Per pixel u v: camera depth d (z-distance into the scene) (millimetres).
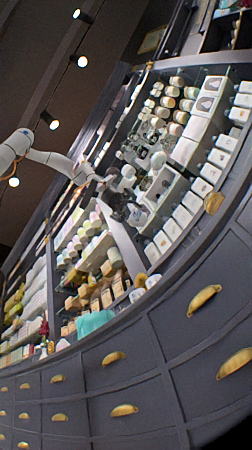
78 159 2473
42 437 250
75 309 1243
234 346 150
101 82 3968
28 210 4935
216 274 319
